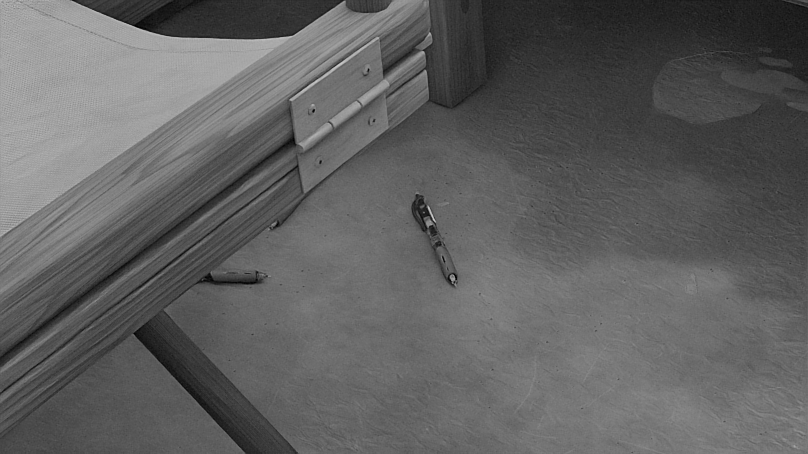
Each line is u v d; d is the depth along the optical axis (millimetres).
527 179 1609
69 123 986
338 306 1456
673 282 1480
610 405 1352
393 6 939
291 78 878
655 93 1731
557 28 1839
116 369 1389
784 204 1573
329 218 1561
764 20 1849
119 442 1318
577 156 1640
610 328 1430
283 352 1407
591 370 1387
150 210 802
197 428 1331
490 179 1610
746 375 1380
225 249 857
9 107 1019
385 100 941
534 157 1639
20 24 1121
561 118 1695
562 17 1858
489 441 1319
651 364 1392
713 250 1517
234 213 857
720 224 1549
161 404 1354
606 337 1421
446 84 1696
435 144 1659
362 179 1611
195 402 1356
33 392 763
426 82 975
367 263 1505
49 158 945
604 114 1700
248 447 1160
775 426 1330
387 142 1662
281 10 1876
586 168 1623
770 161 1630
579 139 1664
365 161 1636
